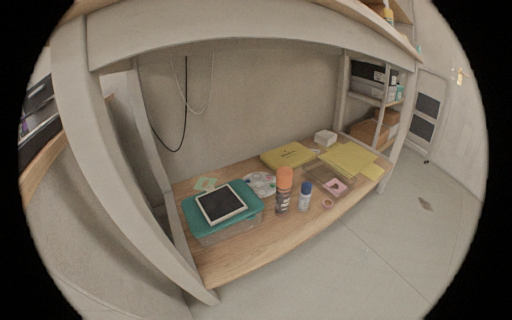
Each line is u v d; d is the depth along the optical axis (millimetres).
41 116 190
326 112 1208
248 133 968
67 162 182
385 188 1002
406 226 704
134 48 126
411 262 506
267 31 185
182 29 141
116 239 287
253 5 159
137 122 559
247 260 485
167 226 873
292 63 888
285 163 854
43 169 103
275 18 180
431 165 1125
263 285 603
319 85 1057
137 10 104
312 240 777
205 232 477
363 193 679
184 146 820
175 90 679
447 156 951
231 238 558
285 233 564
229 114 862
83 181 229
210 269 457
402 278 458
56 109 221
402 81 1256
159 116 694
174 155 813
